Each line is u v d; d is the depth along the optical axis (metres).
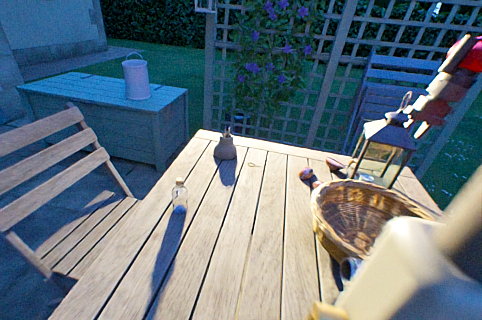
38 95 1.868
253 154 0.904
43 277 0.753
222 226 0.655
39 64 4.505
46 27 4.504
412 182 0.833
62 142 0.845
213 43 1.876
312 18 1.627
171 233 0.568
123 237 0.546
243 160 0.873
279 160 0.884
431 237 0.136
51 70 4.253
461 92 0.678
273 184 0.759
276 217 0.639
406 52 6.395
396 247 0.143
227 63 1.938
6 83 2.451
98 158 0.960
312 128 2.051
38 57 4.460
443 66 0.672
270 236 0.584
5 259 1.254
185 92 2.098
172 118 1.985
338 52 1.712
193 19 7.171
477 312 0.110
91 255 0.816
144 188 1.809
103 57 5.477
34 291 1.134
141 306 0.428
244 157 0.889
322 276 0.505
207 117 2.227
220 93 2.085
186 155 0.860
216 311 0.430
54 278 0.764
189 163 0.819
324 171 0.845
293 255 0.543
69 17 4.924
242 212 0.644
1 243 1.330
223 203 0.669
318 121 2.007
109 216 0.967
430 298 0.116
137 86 1.772
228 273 0.494
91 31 5.531
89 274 0.468
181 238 0.559
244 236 0.577
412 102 1.674
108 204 1.022
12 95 2.528
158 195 0.673
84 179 1.839
